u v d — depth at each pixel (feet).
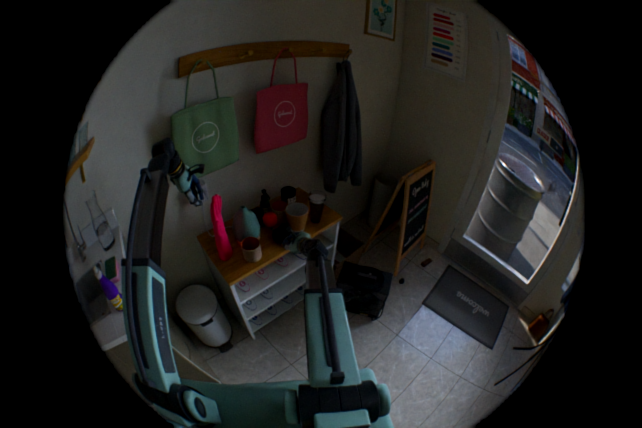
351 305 5.040
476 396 2.930
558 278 3.311
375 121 5.502
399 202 5.658
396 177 6.718
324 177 4.790
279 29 2.673
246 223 3.325
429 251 6.567
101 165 1.801
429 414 2.920
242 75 2.795
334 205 6.054
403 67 5.010
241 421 1.114
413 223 5.529
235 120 2.918
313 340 1.405
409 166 6.257
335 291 1.857
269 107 3.147
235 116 2.892
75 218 1.530
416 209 5.389
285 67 3.181
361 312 4.931
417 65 4.714
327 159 4.501
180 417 0.649
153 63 1.716
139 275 1.117
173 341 2.268
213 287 4.410
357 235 6.906
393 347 4.380
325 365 1.222
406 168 6.353
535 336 3.635
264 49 2.703
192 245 3.610
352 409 0.914
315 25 2.993
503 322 4.494
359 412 0.896
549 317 3.324
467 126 4.570
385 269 6.027
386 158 6.696
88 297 1.562
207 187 3.355
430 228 6.518
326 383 1.097
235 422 1.089
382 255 6.385
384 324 4.827
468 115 4.422
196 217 3.444
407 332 4.654
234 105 2.989
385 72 4.798
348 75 3.720
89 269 1.624
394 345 4.417
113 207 2.206
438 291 5.480
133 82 1.640
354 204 6.737
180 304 3.425
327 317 1.485
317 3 2.686
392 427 1.146
